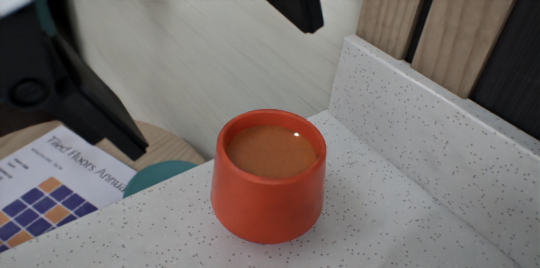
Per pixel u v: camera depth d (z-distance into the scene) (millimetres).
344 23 339
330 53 366
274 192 203
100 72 1189
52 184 579
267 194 204
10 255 229
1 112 1516
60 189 574
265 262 236
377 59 277
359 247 248
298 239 249
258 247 243
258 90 493
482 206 251
